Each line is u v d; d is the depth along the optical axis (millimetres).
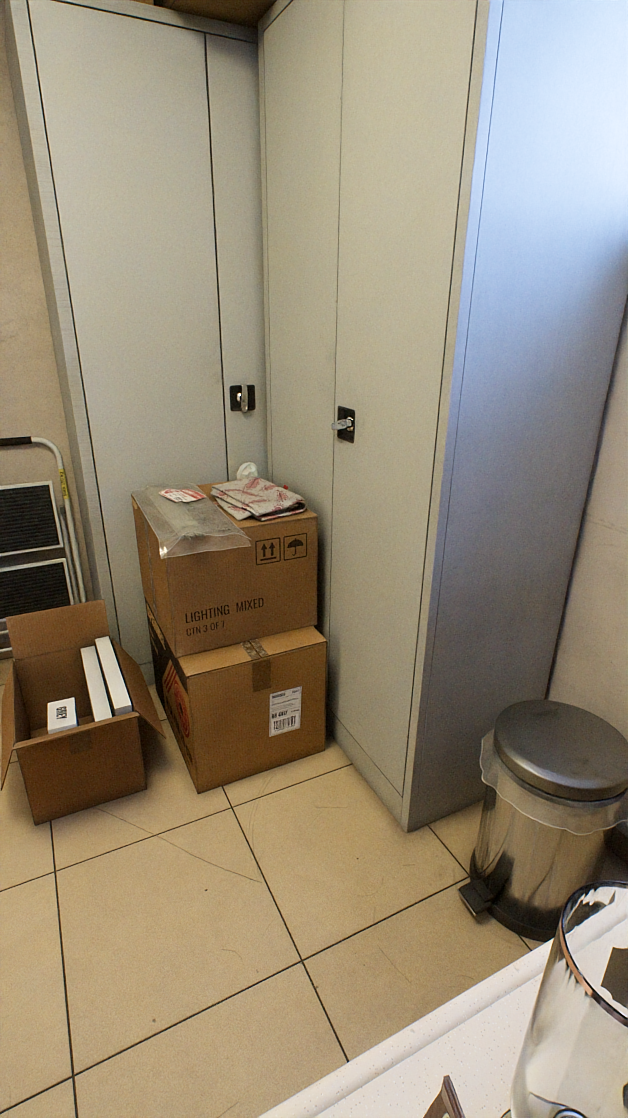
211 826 1538
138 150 1517
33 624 1762
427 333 1101
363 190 1209
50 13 1347
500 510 1242
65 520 2193
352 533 1507
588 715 1276
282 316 1667
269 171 1586
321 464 1603
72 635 1825
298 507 1628
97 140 1471
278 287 1659
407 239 1108
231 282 1739
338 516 1562
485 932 1279
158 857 1449
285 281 1612
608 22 945
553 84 941
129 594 1955
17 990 1163
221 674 1524
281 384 1755
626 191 1084
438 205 1016
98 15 1386
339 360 1416
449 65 939
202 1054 1065
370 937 1267
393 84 1069
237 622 1603
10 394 1963
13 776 1699
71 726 1555
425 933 1276
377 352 1263
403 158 1079
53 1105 995
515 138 945
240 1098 1005
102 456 1755
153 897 1350
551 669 1567
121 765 1587
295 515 1594
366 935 1271
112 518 1836
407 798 1482
